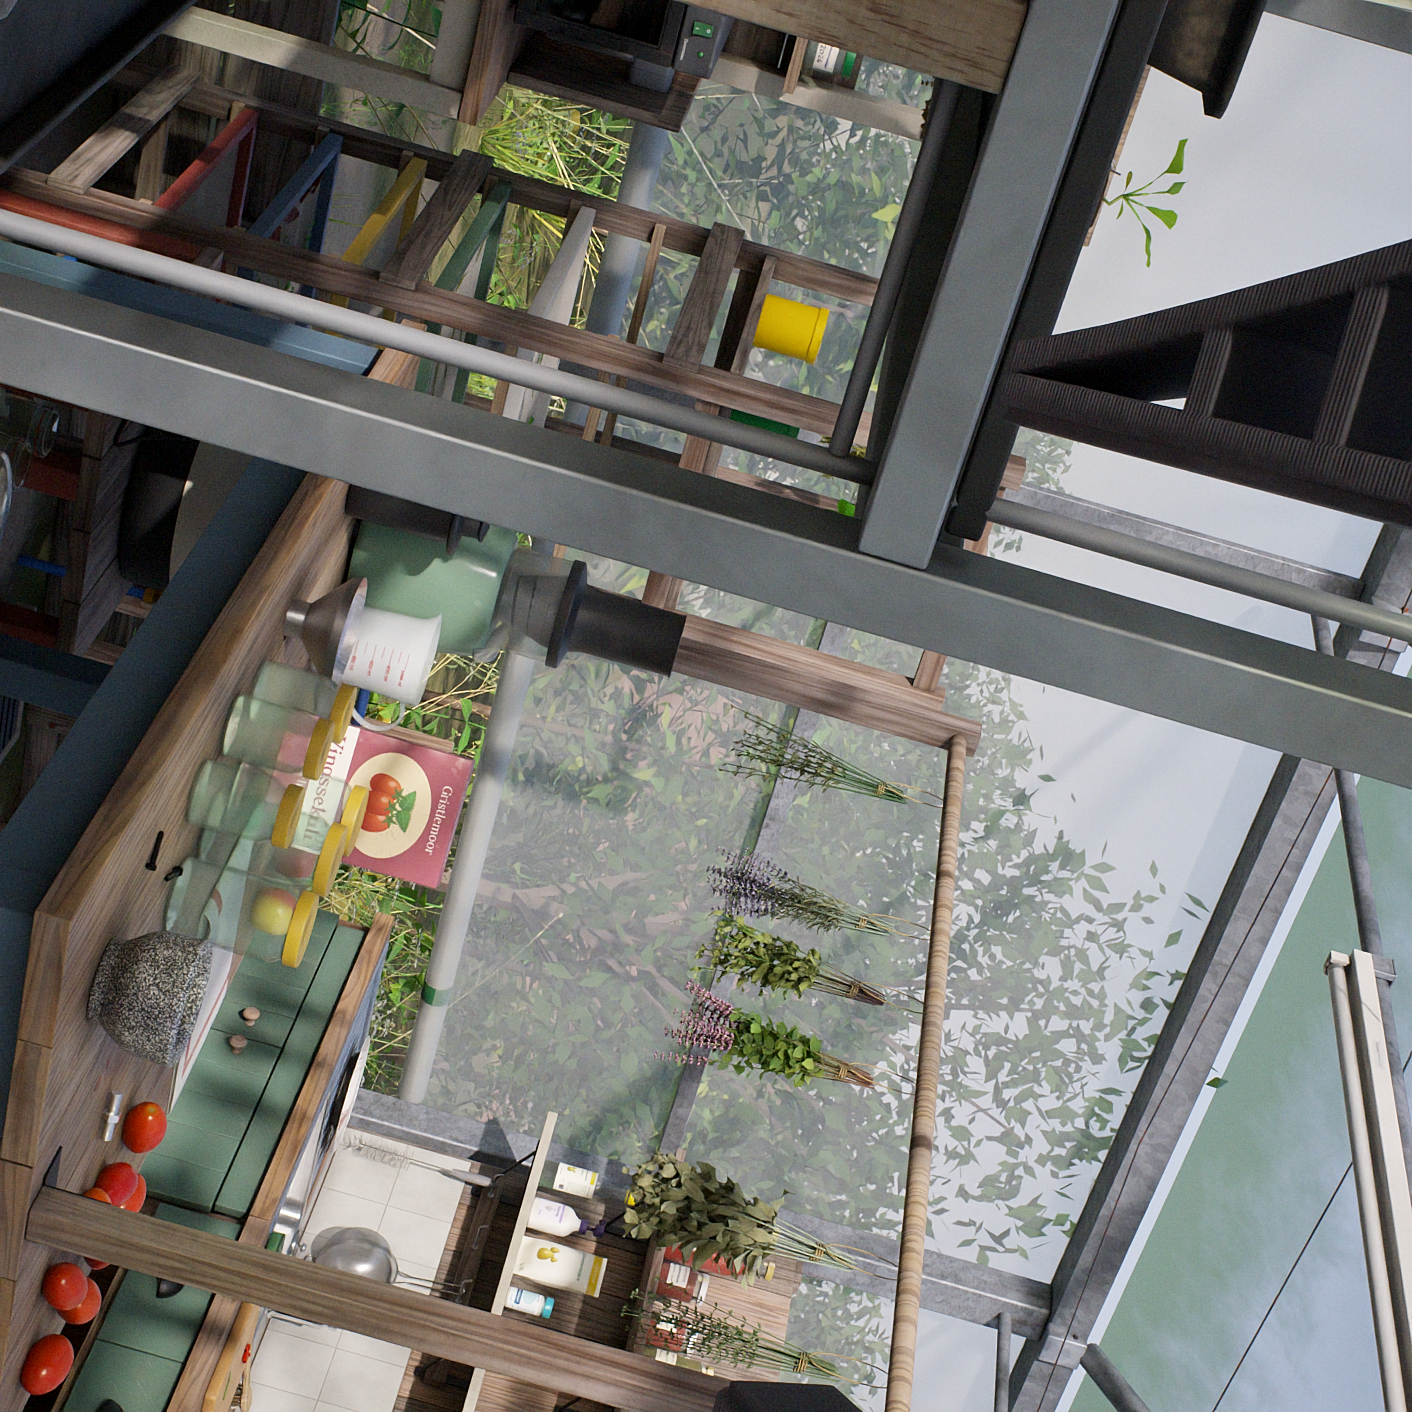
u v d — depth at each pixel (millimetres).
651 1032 11939
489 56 4058
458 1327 2547
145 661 2837
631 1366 2560
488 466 927
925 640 939
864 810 11784
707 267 4607
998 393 922
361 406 926
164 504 4016
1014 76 835
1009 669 941
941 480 908
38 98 1152
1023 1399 6206
